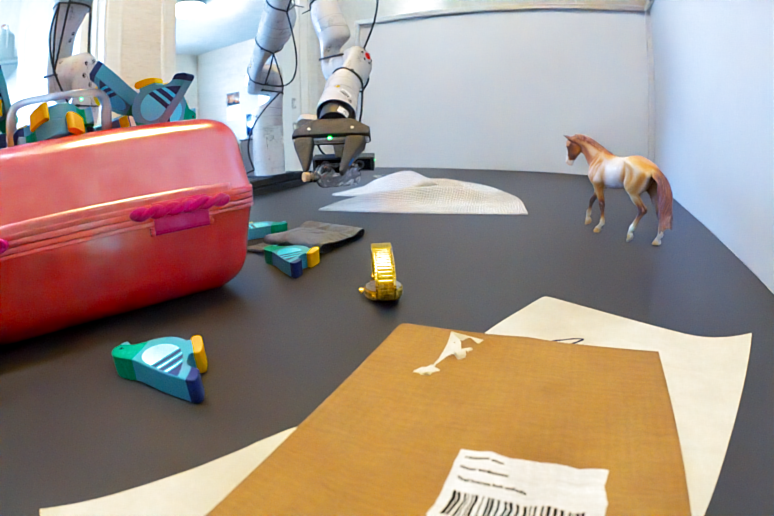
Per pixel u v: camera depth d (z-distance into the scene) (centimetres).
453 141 166.0
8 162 26.0
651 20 118.5
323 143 74.3
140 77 133.5
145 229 34.9
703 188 70.2
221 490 17.7
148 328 35.2
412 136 172.4
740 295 36.8
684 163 86.8
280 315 38.4
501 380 26.4
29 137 30.1
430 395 25.4
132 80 130.6
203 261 40.2
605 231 65.2
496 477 18.2
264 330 35.4
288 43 256.6
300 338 34.0
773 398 20.1
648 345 29.6
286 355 31.3
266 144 118.9
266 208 93.9
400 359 29.9
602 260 50.8
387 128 175.9
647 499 15.2
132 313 38.3
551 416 22.4
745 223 47.1
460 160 166.9
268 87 115.7
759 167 41.8
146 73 135.6
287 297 42.7
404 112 171.0
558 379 26.1
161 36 137.5
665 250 53.9
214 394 25.9
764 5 33.1
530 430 21.4
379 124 176.9
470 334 33.1
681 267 46.7
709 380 23.7
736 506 13.4
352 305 40.5
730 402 20.8
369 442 21.3
